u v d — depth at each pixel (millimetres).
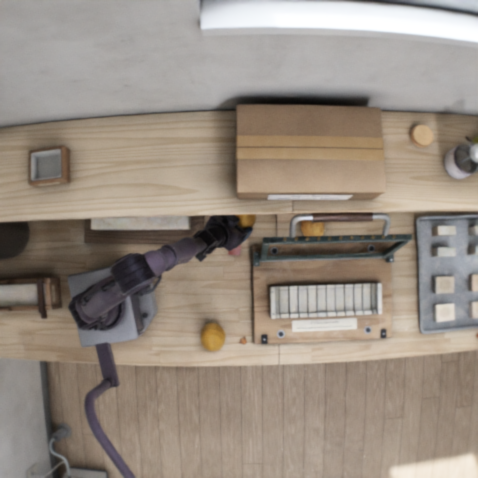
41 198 974
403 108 954
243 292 1446
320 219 1129
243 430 2254
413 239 1443
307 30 589
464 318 1418
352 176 859
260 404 2261
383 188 856
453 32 574
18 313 1460
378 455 2223
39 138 983
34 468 1970
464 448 2207
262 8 582
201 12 584
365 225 1450
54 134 983
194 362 1436
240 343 1436
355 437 2235
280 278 1424
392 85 826
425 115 964
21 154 982
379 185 857
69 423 2276
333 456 2231
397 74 772
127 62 720
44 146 982
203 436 2256
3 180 979
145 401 2276
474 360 2242
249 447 2246
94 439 2268
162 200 966
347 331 1408
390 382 2250
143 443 2261
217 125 974
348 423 2241
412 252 1440
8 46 611
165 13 572
